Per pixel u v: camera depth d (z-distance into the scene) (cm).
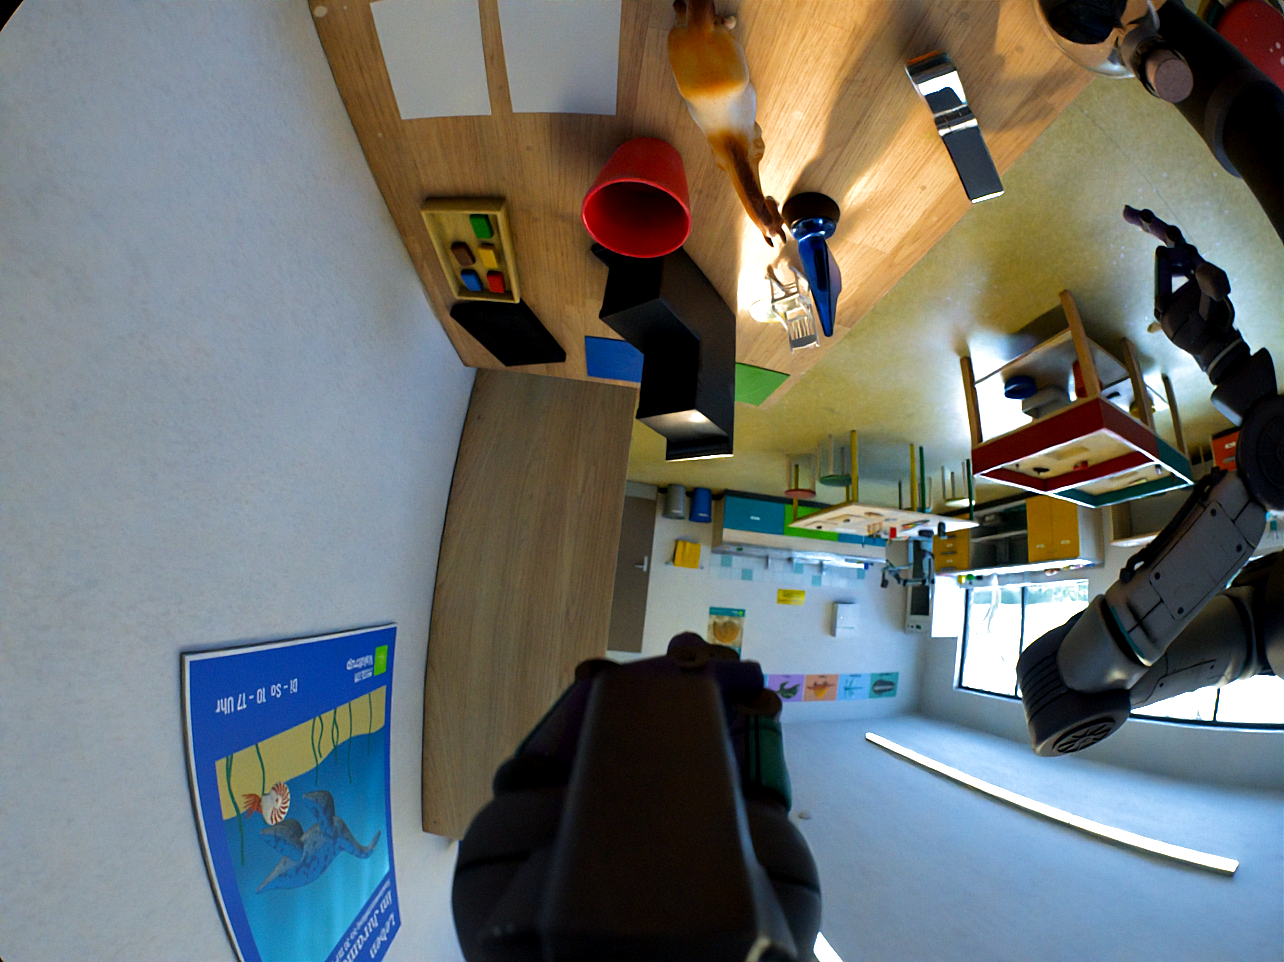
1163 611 13.8
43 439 8.7
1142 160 54.9
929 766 342.8
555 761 6.7
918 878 169.8
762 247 50.4
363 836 49.7
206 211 18.1
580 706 8.1
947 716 510.3
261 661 32.7
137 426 17.2
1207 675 13.6
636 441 412.5
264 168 22.3
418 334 65.9
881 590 601.8
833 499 542.3
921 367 219.5
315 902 31.7
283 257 29.6
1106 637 16.6
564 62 27.4
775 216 30.5
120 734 13.2
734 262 54.1
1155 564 14.9
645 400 56.8
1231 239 49.1
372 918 45.1
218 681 25.7
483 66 27.0
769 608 573.4
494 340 76.4
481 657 89.8
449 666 88.2
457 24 22.0
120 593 15.9
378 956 42.3
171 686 20.1
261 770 29.6
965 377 197.9
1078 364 143.5
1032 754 325.3
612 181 32.8
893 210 39.6
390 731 65.6
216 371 24.9
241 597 31.0
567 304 67.6
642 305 48.3
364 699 56.5
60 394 9.6
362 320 47.8
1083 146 65.4
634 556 544.6
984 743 392.7
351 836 46.0
